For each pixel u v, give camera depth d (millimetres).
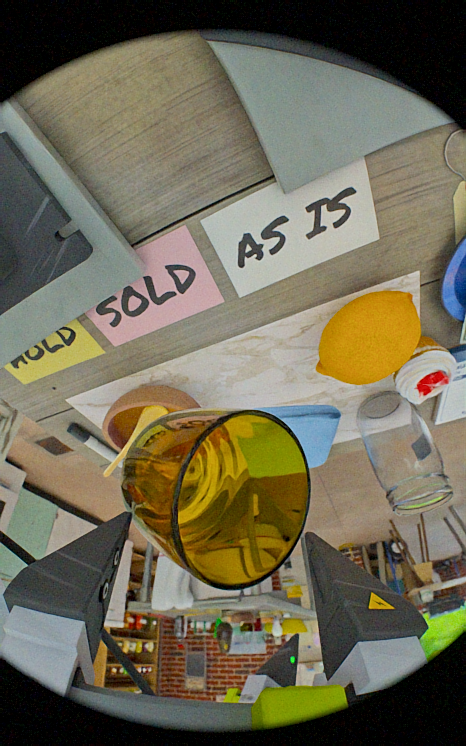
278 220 229
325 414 403
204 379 355
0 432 737
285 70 148
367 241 240
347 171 202
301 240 240
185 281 266
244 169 203
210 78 163
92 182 206
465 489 2644
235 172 205
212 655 3628
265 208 222
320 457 464
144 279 264
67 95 164
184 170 203
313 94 157
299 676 5336
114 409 328
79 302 260
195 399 382
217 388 367
